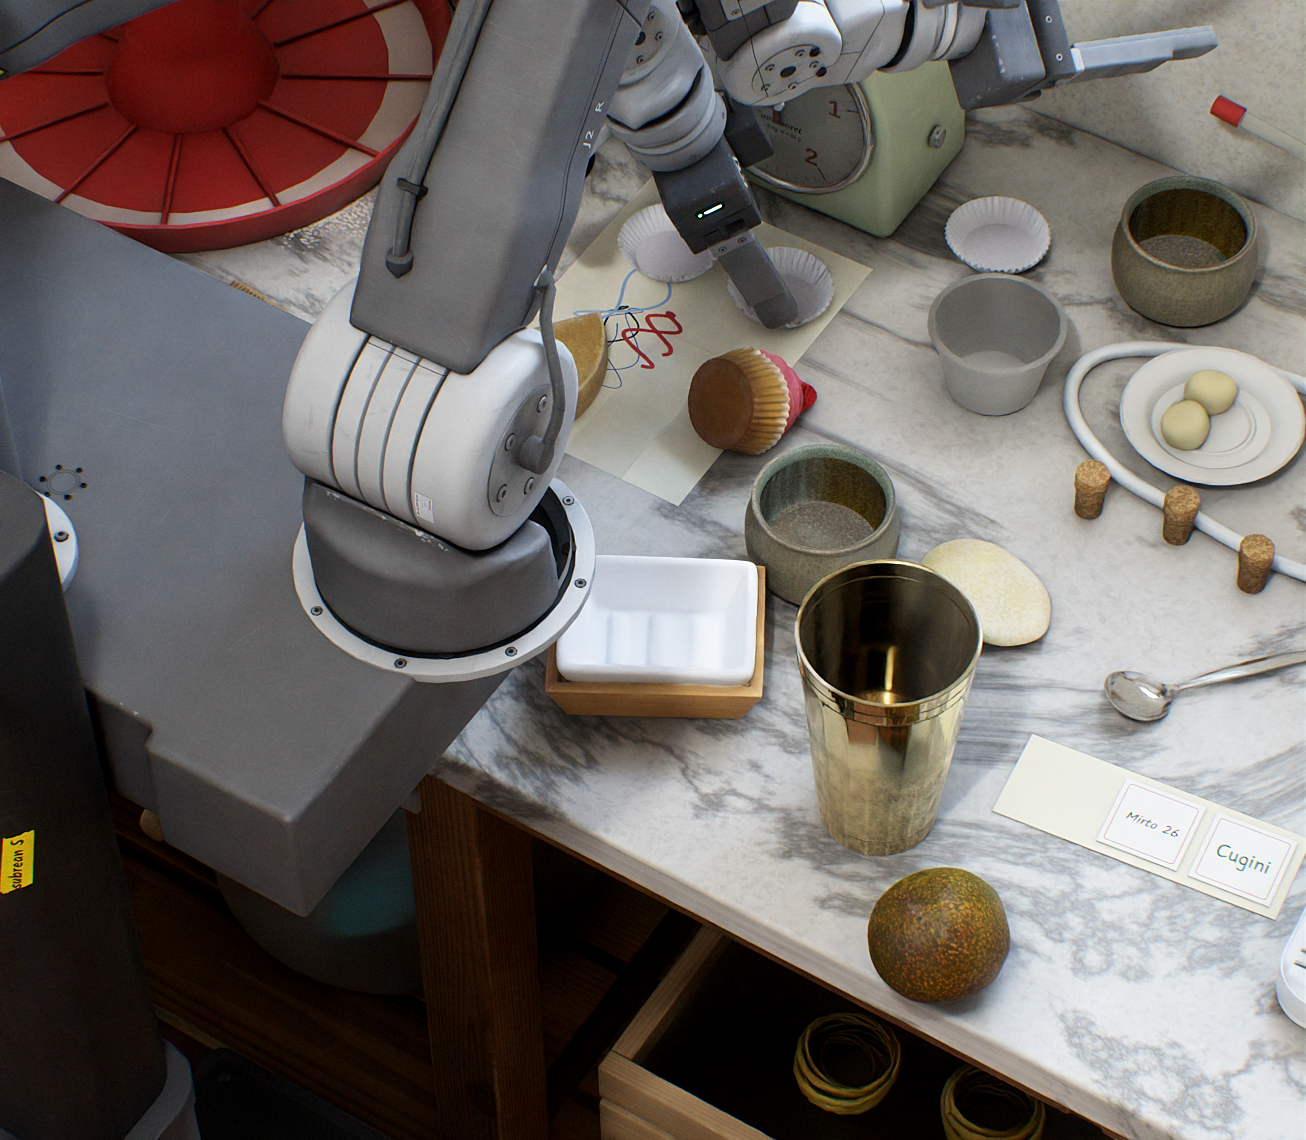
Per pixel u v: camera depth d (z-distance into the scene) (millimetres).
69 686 1561
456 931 2325
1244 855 1941
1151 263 2168
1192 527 2086
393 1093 2651
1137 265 2179
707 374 2116
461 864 2257
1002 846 1949
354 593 1615
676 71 2001
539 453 1567
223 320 1778
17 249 1813
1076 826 1956
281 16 2400
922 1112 2525
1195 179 2213
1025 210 2259
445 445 1535
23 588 1490
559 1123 2633
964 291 2161
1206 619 2053
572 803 1971
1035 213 2254
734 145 2071
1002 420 2157
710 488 2123
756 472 2131
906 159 2228
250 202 2281
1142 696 2015
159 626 1648
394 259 1529
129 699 1620
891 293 2229
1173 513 2067
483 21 1515
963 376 2130
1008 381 2122
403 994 2717
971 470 2131
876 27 1763
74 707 1573
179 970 2725
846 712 1831
